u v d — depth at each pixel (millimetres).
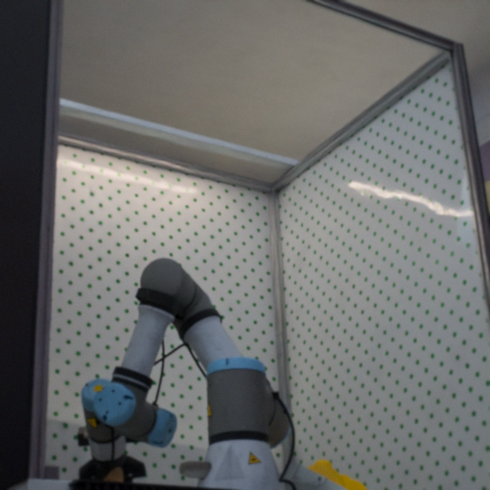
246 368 1450
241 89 3413
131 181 2288
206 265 2311
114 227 2218
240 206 2430
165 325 1582
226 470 1386
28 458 1199
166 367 2155
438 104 1990
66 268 2118
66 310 2081
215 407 1438
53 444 1958
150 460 2054
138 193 2286
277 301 2360
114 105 3475
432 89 2016
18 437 1233
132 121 2196
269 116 3584
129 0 2946
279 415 1537
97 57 3206
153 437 1605
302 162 2376
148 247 2246
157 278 1578
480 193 1826
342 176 2246
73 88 3366
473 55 3280
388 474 1925
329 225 2258
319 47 3204
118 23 3046
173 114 3546
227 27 3086
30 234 1338
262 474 1378
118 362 2099
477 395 1752
